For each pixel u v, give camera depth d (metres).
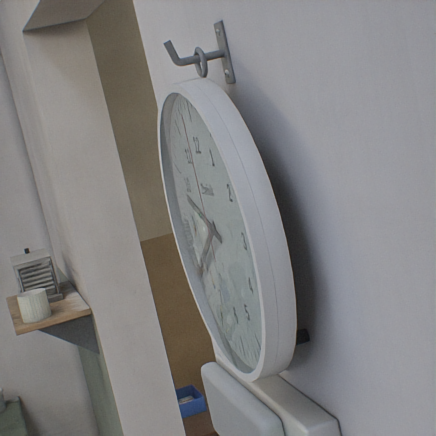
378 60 0.561
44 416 3.912
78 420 3.957
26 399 3.882
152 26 1.105
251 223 0.718
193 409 2.941
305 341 0.831
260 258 0.721
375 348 0.686
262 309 0.739
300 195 0.757
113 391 2.858
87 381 3.883
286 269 0.730
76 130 2.750
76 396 3.944
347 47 0.598
